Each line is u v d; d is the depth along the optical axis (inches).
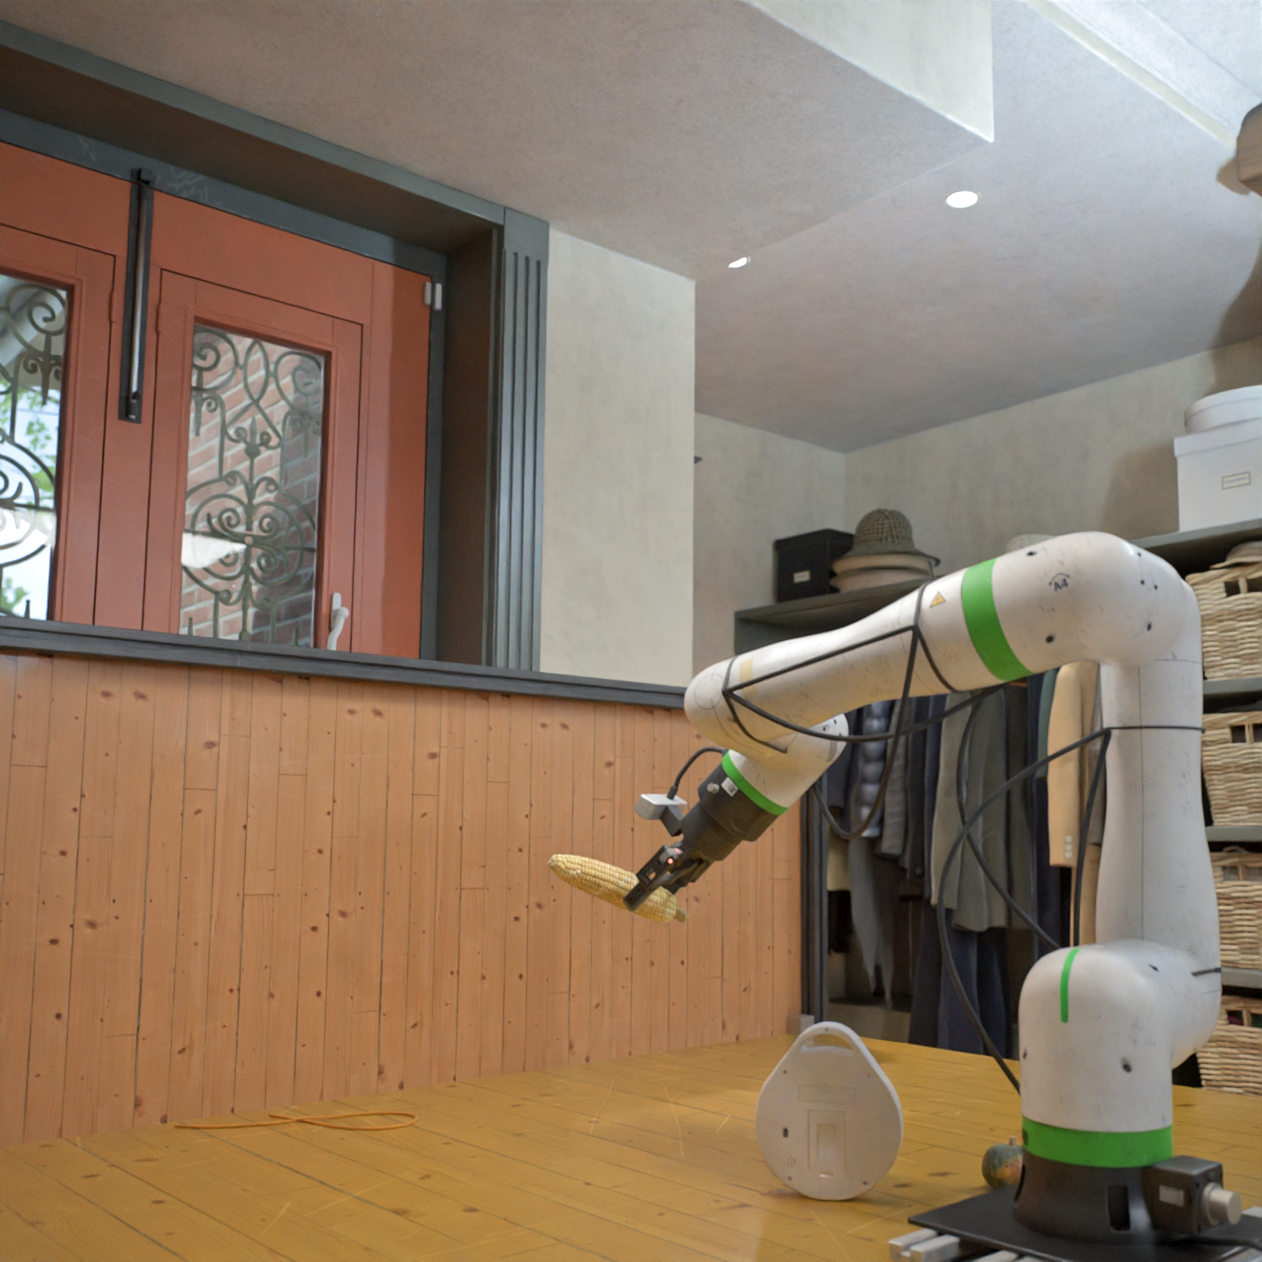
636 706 96.00
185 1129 69.72
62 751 69.00
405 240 102.00
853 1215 54.81
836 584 182.06
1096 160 116.14
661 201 98.68
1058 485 176.66
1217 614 134.80
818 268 138.76
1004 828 163.88
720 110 86.17
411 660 81.81
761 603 192.37
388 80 82.93
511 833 87.72
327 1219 53.82
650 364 109.12
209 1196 57.08
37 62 78.49
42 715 68.47
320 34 78.16
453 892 84.34
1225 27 103.28
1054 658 50.31
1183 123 110.00
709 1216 54.55
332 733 79.50
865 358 165.08
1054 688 153.93
